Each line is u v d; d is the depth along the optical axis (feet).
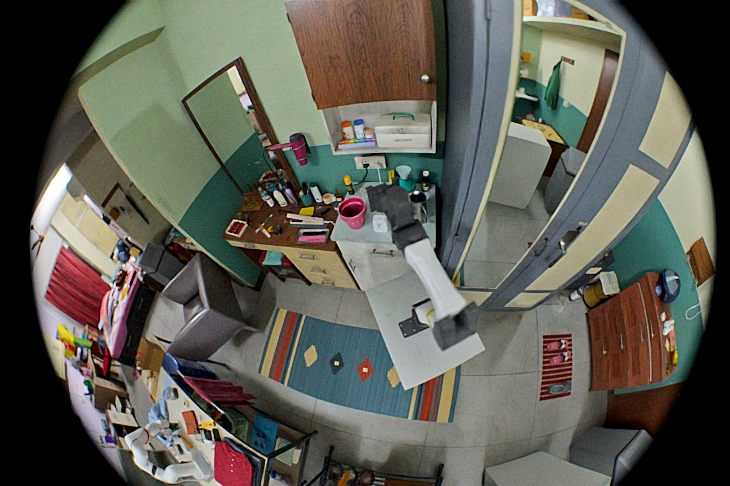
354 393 4.233
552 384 3.171
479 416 3.346
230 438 1.873
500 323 4.594
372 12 1.231
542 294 3.352
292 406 4.112
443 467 2.704
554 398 2.915
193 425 1.831
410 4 1.096
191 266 4.463
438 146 3.213
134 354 4.754
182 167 3.178
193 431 1.746
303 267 5.086
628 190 0.975
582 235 1.759
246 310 5.973
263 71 2.347
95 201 2.757
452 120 2.040
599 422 1.696
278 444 2.952
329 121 2.698
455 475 2.478
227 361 4.942
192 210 3.671
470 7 0.592
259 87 2.607
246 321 5.736
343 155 3.769
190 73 2.080
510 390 3.513
